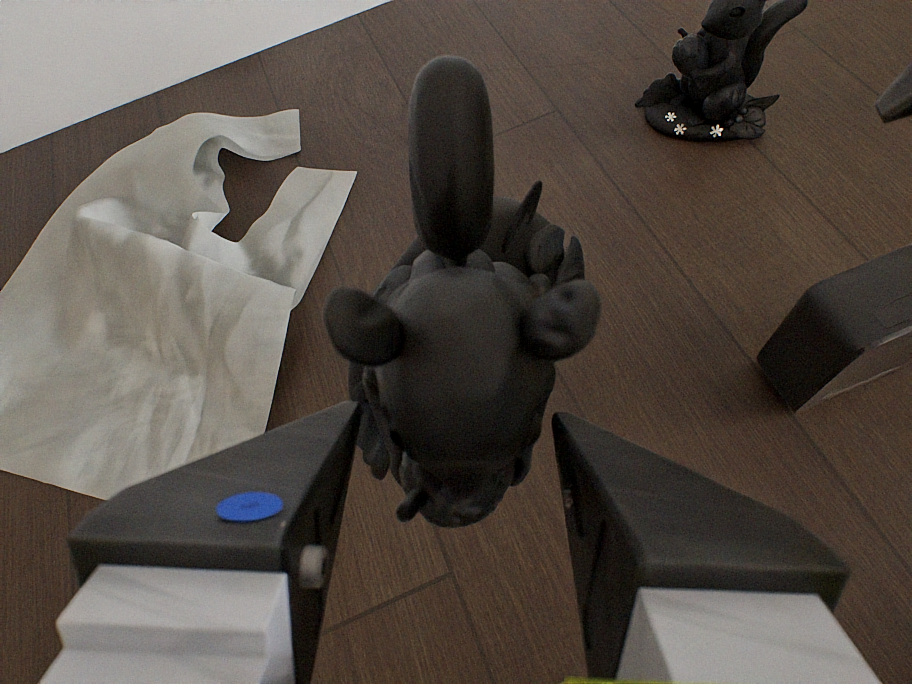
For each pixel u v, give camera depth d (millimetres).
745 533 75
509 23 565
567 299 82
